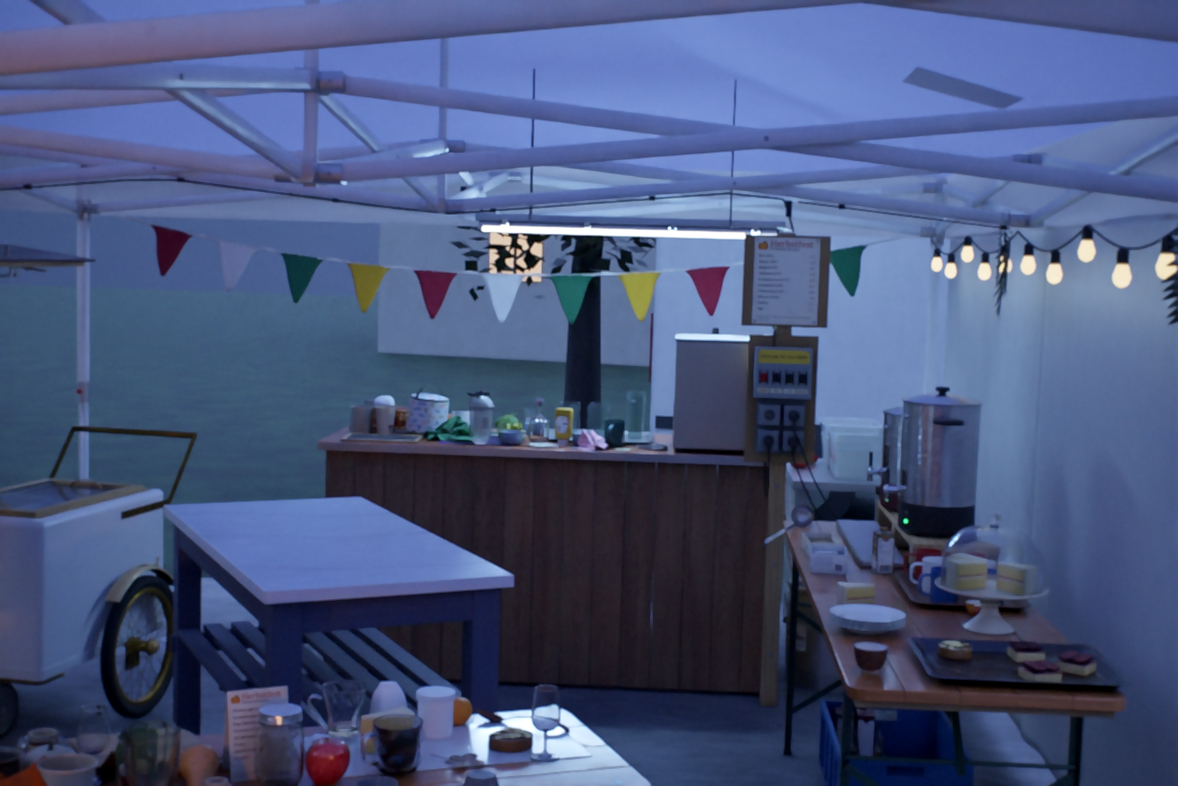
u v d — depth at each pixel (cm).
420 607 368.3
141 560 559.9
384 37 147.9
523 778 270.5
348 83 339.6
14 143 345.1
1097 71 365.8
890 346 945.2
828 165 700.5
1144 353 406.5
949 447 468.6
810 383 570.7
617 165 526.1
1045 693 335.0
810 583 443.8
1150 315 402.4
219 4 533.7
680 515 596.0
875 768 462.5
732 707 586.7
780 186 523.6
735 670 600.1
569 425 602.4
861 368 950.9
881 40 415.0
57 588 508.7
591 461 596.2
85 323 733.3
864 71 470.5
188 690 460.8
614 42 597.8
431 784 266.4
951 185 700.0
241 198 724.0
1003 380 578.7
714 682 601.0
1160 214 395.0
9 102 342.4
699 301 974.3
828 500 960.8
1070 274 487.2
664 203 717.8
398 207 534.5
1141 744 396.5
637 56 606.1
